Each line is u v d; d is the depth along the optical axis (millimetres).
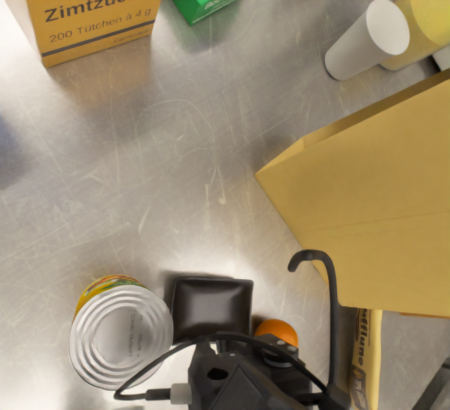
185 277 335
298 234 416
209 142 393
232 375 158
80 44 325
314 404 163
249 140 415
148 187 359
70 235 323
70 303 317
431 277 303
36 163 319
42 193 318
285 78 448
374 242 330
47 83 331
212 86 403
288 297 410
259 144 420
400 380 465
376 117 258
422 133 236
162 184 365
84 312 230
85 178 335
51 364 305
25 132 319
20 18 297
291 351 193
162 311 251
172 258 360
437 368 496
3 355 291
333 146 302
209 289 359
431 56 578
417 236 288
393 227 301
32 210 313
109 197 342
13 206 308
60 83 336
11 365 293
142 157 360
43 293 309
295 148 429
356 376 407
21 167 314
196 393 171
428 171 246
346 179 310
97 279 328
